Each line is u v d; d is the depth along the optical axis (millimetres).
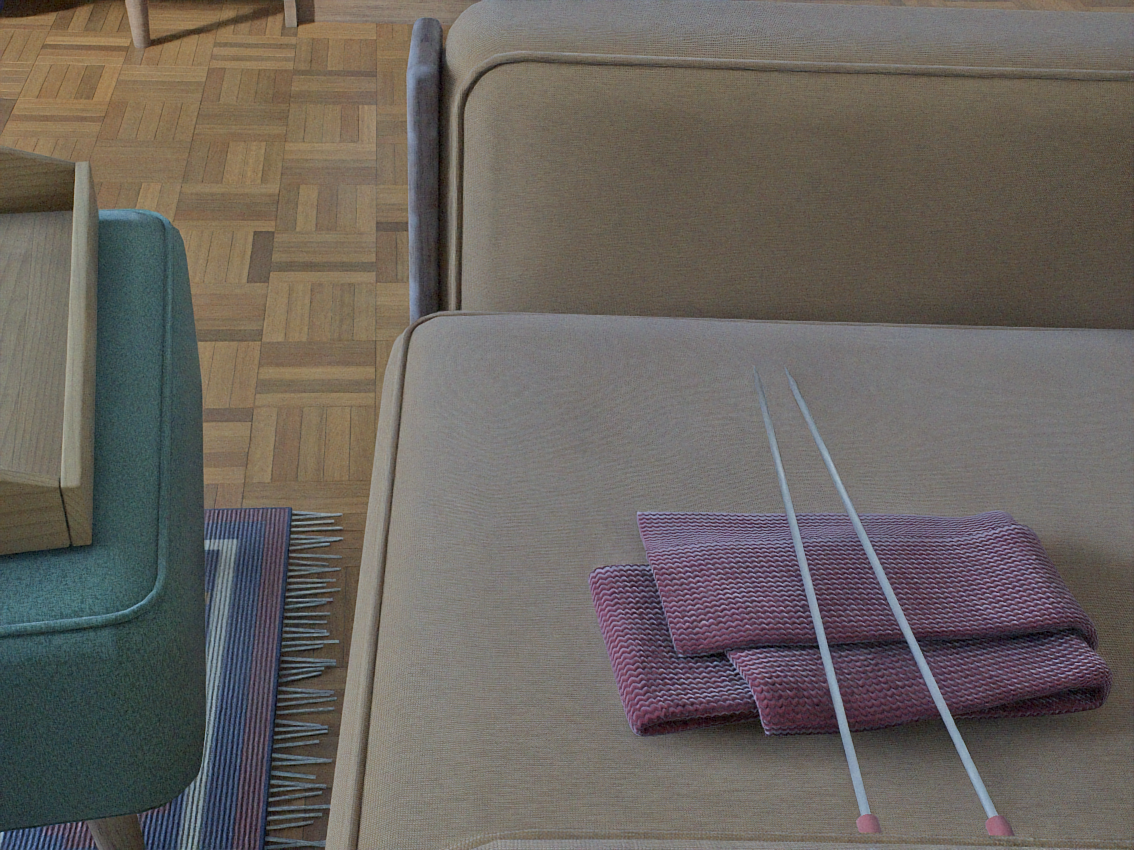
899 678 640
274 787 1134
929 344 919
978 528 735
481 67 872
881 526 740
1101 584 739
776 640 647
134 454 897
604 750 628
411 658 673
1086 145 898
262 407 1537
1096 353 914
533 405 833
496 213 922
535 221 924
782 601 665
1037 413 860
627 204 915
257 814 1105
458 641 680
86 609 796
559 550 731
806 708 620
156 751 854
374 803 616
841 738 638
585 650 675
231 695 1200
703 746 632
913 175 907
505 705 647
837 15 912
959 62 886
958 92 885
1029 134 893
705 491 784
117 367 960
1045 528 774
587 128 884
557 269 944
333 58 2295
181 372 1004
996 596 678
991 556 704
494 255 940
